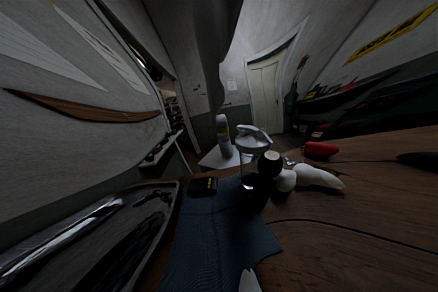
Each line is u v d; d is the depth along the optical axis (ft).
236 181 1.193
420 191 0.774
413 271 0.541
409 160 0.928
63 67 1.489
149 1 3.998
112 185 1.363
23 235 1.110
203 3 0.599
